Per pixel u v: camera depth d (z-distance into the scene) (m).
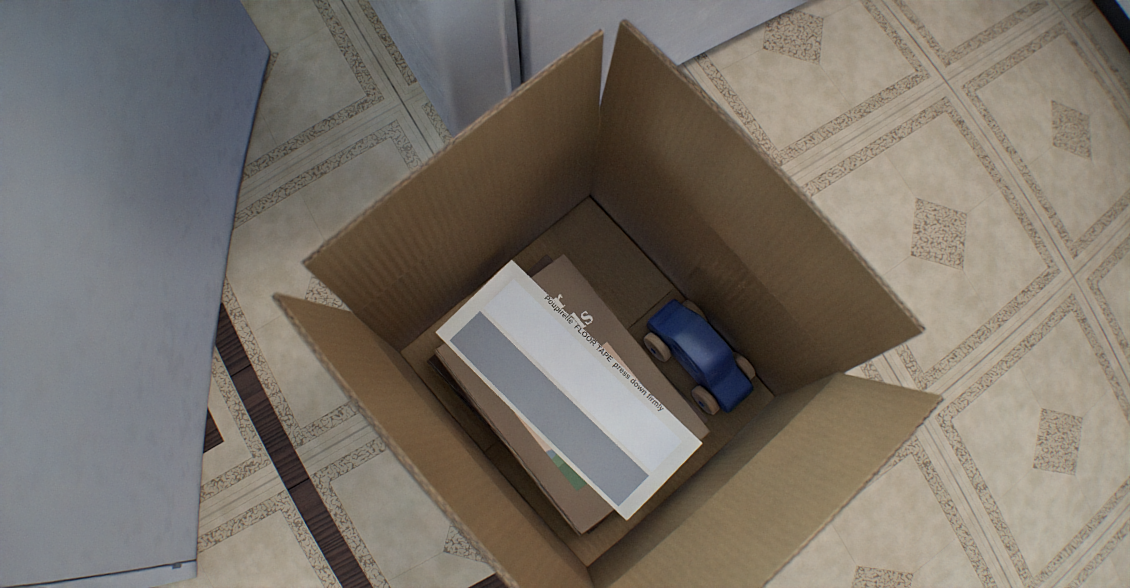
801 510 0.487
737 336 0.770
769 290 0.621
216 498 0.776
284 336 0.822
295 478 0.785
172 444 0.709
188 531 0.737
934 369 0.809
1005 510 0.765
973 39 0.920
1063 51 0.921
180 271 0.721
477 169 0.574
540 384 0.729
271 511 0.774
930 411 0.475
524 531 0.545
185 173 0.715
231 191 0.835
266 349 0.818
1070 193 0.864
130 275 0.620
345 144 0.878
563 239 0.840
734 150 0.530
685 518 0.589
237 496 0.777
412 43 0.667
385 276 0.607
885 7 0.929
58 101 0.482
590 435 0.717
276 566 0.759
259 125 0.886
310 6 0.928
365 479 0.784
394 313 0.694
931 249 0.845
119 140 0.581
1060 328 0.819
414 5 0.548
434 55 0.599
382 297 0.638
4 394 0.436
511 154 0.596
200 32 0.707
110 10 0.534
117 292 0.599
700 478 0.718
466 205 0.613
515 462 0.781
